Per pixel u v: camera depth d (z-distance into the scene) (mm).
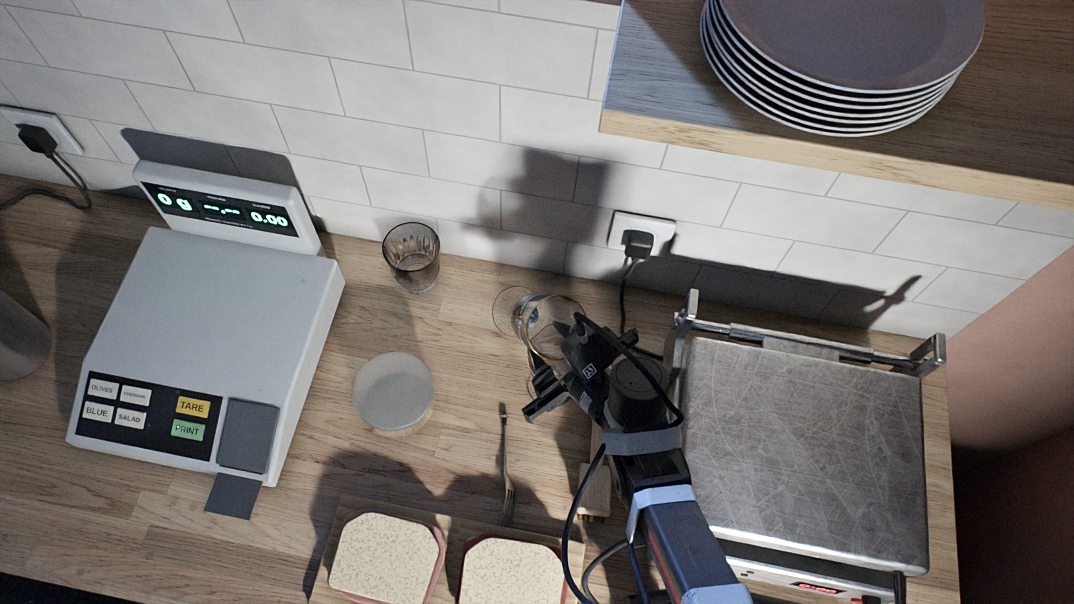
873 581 882
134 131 1057
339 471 1038
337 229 1196
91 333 1124
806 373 930
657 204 970
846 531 845
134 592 964
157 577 973
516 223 1076
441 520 995
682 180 916
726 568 635
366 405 1081
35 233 1200
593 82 798
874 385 924
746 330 977
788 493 863
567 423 1074
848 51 521
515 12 735
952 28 529
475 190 1022
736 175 888
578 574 968
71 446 1048
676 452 772
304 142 1000
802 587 939
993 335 1111
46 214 1216
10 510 1008
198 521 1005
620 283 1173
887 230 925
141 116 1020
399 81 856
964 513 1618
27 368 1081
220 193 990
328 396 1086
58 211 1219
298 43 833
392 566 938
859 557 834
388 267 1183
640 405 756
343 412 1076
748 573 914
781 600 815
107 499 1016
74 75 967
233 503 980
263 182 991
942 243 926
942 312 1066
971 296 1016
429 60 817
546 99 836
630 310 1156
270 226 1043
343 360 1111
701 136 562
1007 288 984
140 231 1205
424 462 1046
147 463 1039
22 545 988
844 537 842
